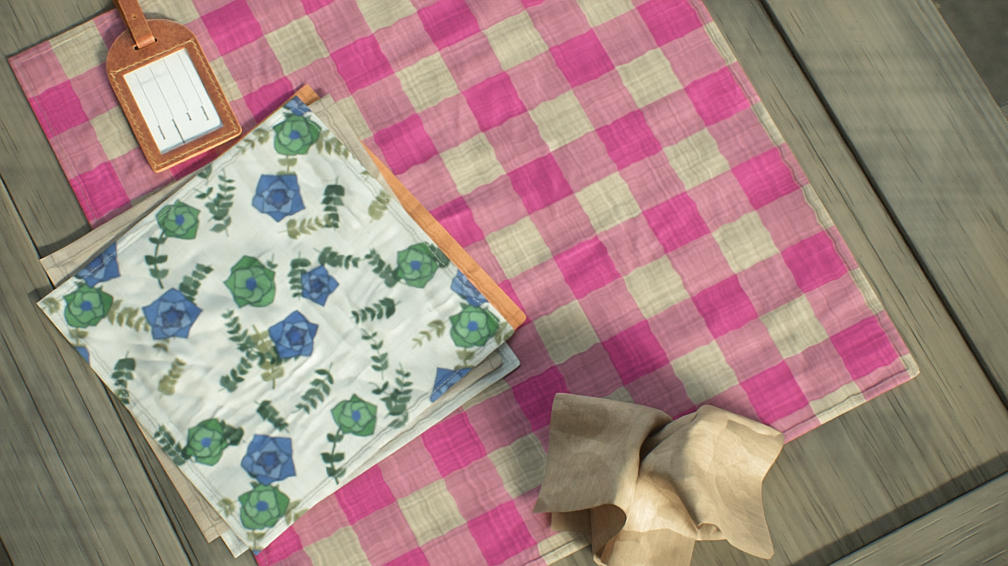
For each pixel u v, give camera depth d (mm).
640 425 1512
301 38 1635
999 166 1598
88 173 1609
